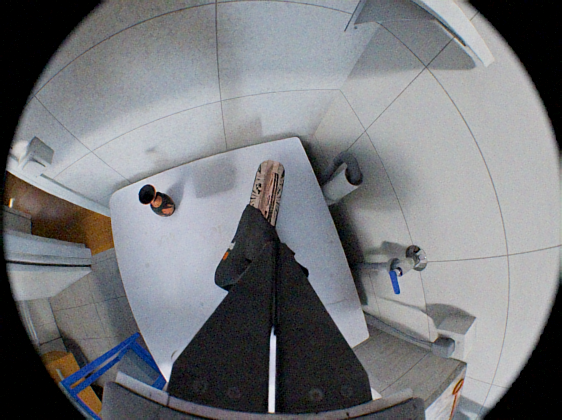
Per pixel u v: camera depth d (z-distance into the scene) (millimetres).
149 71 174
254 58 236
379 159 353
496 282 147
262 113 393
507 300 121
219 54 205
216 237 402
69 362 435
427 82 181
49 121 102
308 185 469
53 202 888
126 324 922
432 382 195
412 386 218
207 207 410
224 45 191
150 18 95
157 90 215
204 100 289
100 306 888
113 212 355
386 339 432
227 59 220
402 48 183
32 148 89
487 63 65
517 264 111
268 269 97
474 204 180
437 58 141
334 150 497
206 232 399
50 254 506
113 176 348
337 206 580
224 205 419
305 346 61
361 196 452
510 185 115
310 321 72
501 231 139
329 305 418
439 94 173
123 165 337
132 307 322
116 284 972
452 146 191
